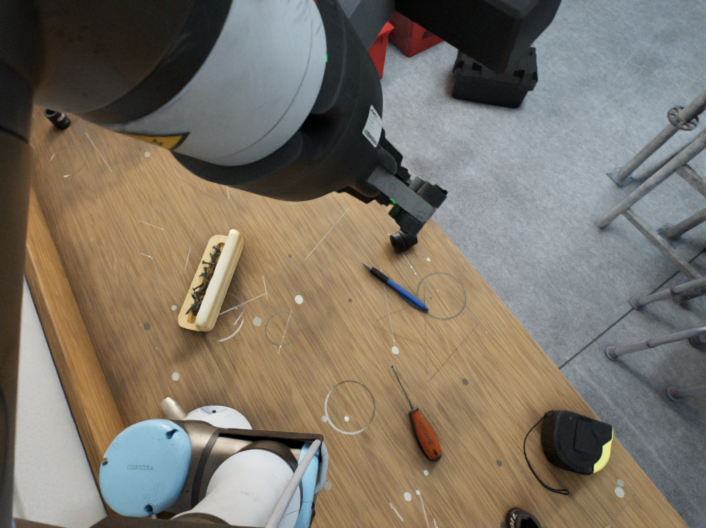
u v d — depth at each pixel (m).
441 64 2.135
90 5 0.055
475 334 0.627
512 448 0.561
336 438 0.568
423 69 2.120
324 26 0.111
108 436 0.522
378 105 0.142
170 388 0.596
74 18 0.055
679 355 1.508
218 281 0.600
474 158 1.884
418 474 0.549
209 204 0.725
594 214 1.759
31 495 0.382
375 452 0.560
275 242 0.693
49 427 0.459
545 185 1.821
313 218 0.712
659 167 1.860
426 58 2.154
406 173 0.225
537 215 1.758
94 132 0.795
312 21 0.102
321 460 0.408
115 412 0.571
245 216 0.714
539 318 1.571
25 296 0.560
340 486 0.543
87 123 0.805
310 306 0.647
